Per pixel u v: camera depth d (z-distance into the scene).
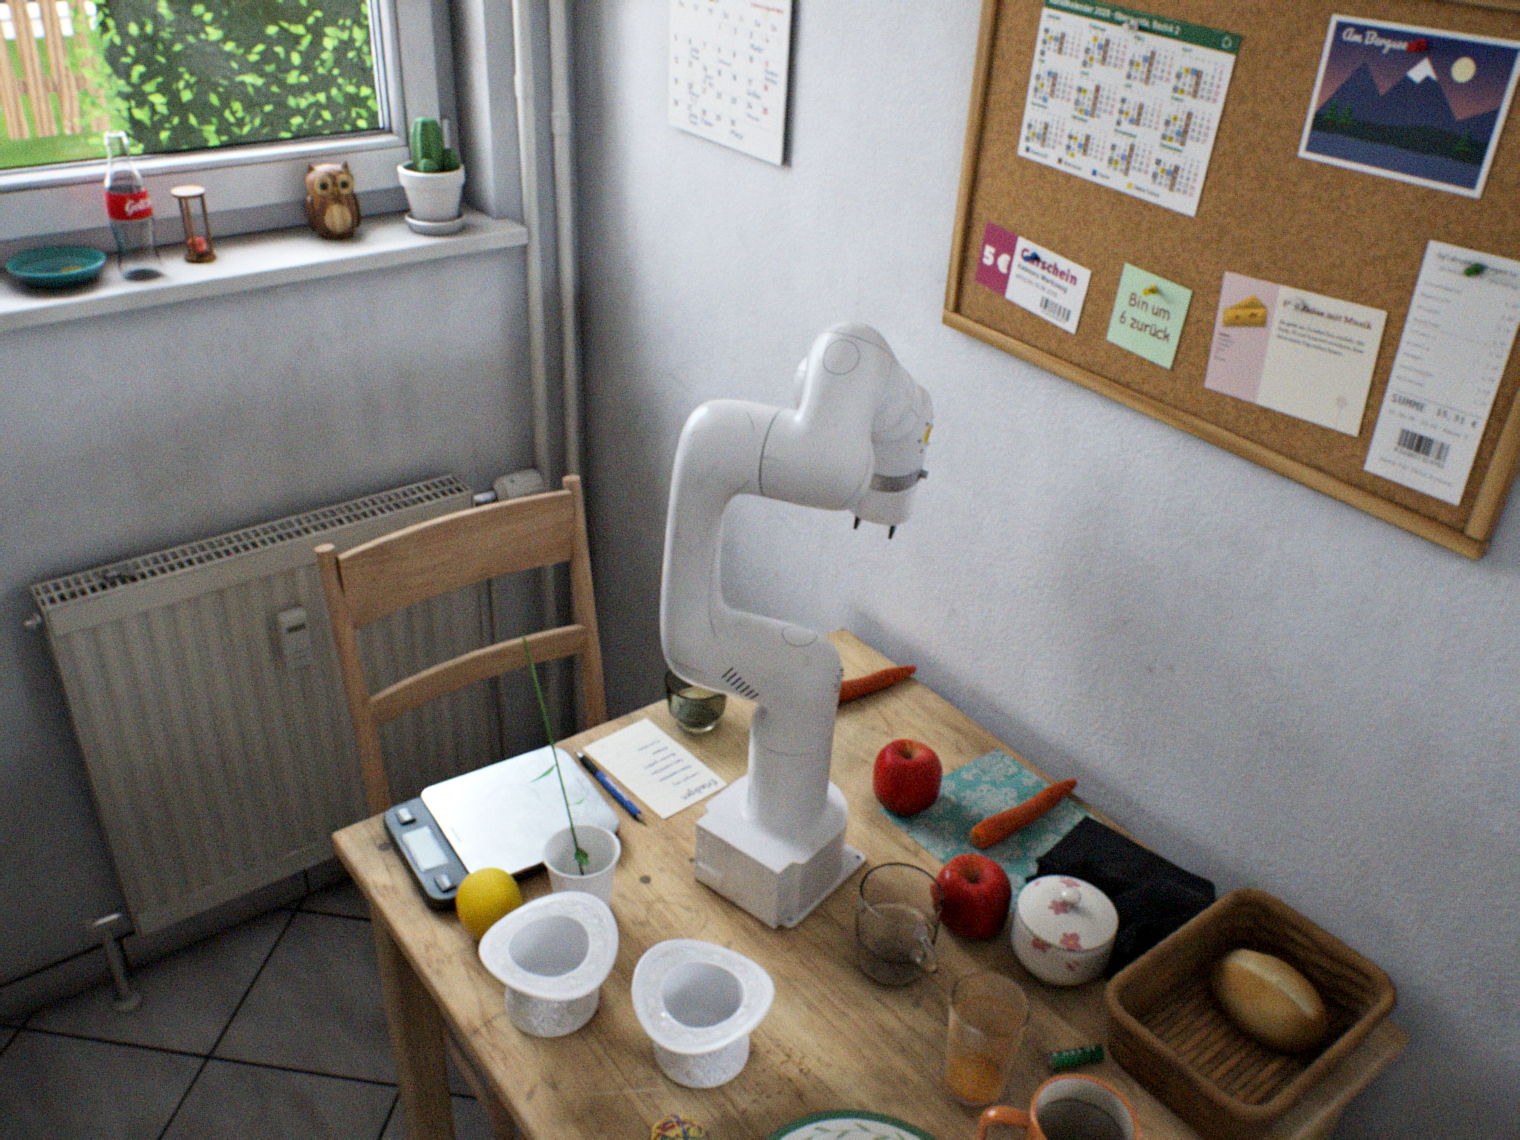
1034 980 1.216
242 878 2.044
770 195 1.607
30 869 1.930
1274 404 1.118
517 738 2.416
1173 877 1.338
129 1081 1.939
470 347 1.987
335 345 1.853
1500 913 1.100
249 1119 1.894
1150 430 1.246
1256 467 1.164
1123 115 1.156
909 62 1.358
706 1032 1.064
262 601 1.848
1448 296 0.975
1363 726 1.154
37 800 1.888
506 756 2.313
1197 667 1.284
